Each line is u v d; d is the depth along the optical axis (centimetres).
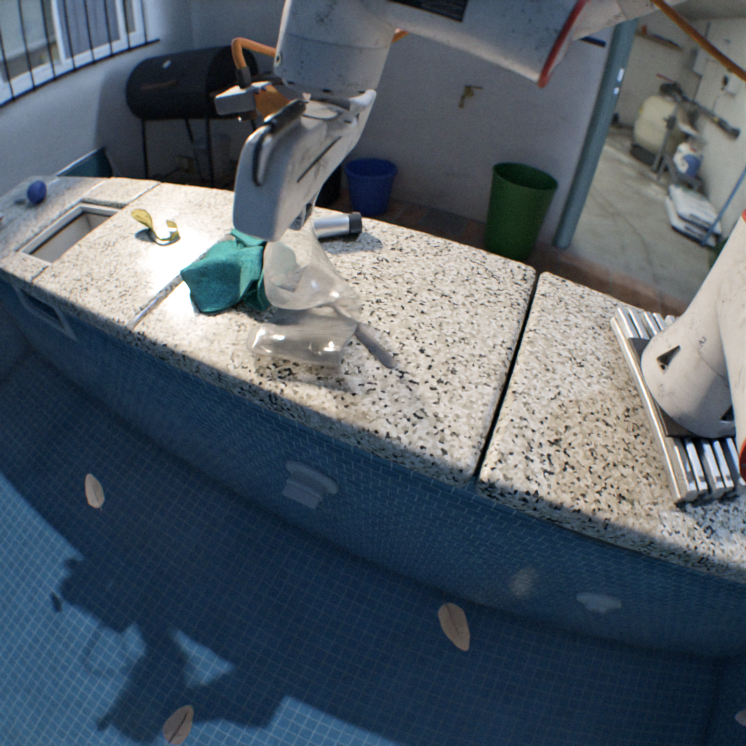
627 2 16.8
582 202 184.8
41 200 73.4
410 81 171.0
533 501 36.9
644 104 307.5
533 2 13.8
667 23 319.9
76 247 59.1
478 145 185.6
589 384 45.1
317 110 27.1
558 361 46.9
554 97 150.7
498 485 37.5
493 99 163.6
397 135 197.7
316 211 64.8
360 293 52.0
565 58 133.8
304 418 42.6
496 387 44.1
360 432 40.4
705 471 36.1
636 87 419.1
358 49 20.5
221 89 148.7
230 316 48.6
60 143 140.4
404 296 52.1
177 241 59.0
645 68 390.1
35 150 128.4
